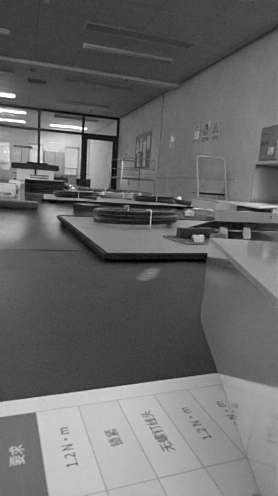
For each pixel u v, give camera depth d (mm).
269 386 113
